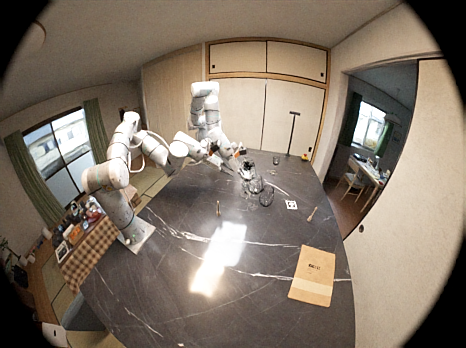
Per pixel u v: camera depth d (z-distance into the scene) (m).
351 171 2.236
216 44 1.283
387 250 0.252
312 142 1.613
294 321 0.227
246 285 0.390
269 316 0.267
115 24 0.348
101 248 0.914
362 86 1.272
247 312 0.292
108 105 2.106
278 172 1.110
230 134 1.994
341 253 0.423
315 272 0.383
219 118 0.850
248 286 0.386
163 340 0.160
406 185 0.227
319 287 0.318
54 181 1.036
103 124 2.053
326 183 2.347
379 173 1.392
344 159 2.193
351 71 0.641
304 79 1.209
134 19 0.412
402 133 1.102
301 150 1.733
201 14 0.613
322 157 1.435
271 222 0.668
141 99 2.958
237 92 1.621
